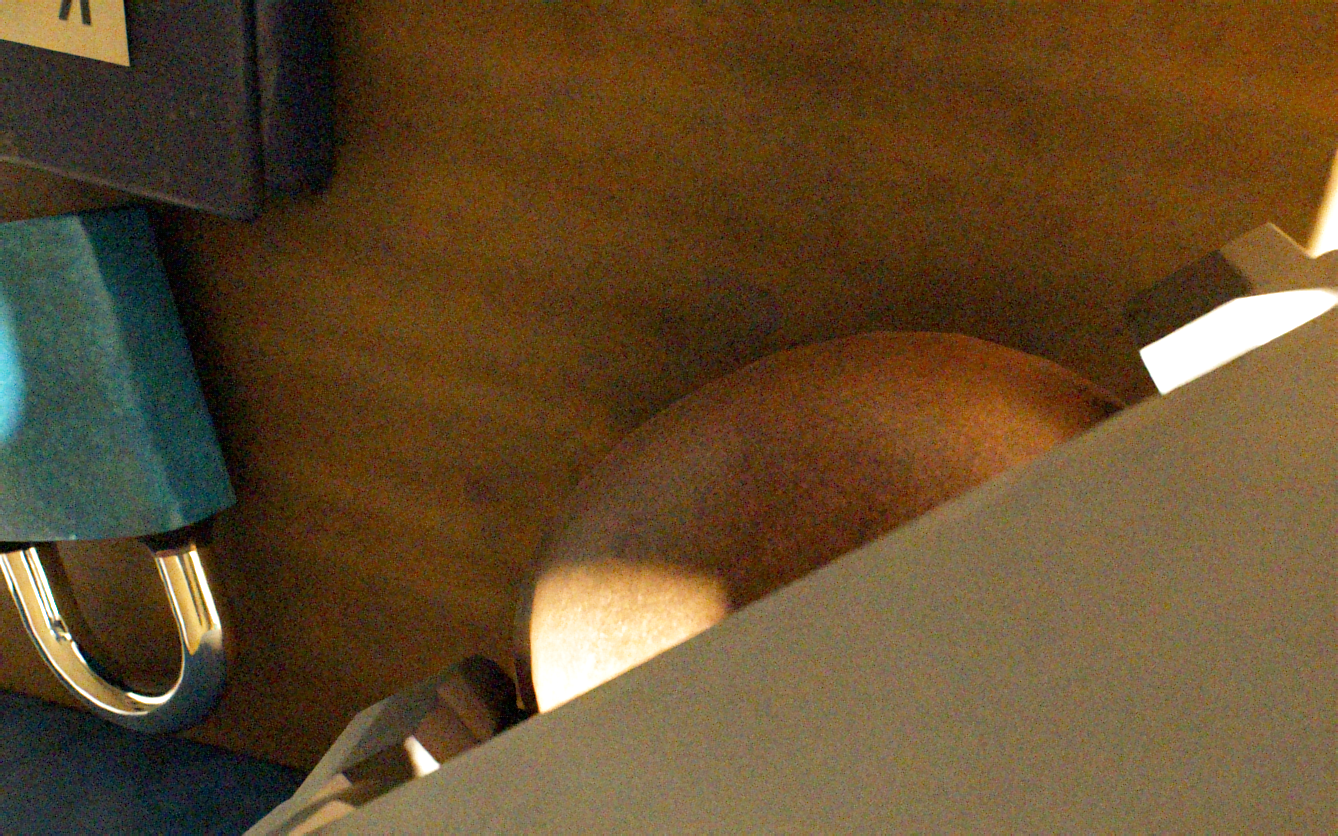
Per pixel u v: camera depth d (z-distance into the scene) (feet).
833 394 0.348
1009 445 0.331
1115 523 0.174
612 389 0.536
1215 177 0.422
